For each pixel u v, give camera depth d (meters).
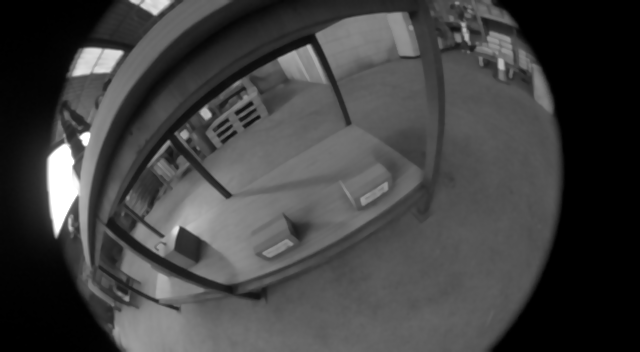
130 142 0.137
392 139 1.021
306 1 0.121
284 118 2.260
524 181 0.259
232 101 5.312
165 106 0.141
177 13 0.057
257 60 0.625
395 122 1.132
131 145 0.140
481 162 0.543
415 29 0.184
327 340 0.388
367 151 0.738
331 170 0.757
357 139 0.834
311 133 1.569
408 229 0.592
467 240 0.395
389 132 1.084
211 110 5.427
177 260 0.621
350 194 0.519
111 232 0.175
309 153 0.936
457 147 0.701
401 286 0.442
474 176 0.535
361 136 0.837
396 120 1.143
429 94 0.278
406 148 0.908
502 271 0.175
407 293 0.409
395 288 0.449
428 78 0.251
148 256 0.271
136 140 0.142
